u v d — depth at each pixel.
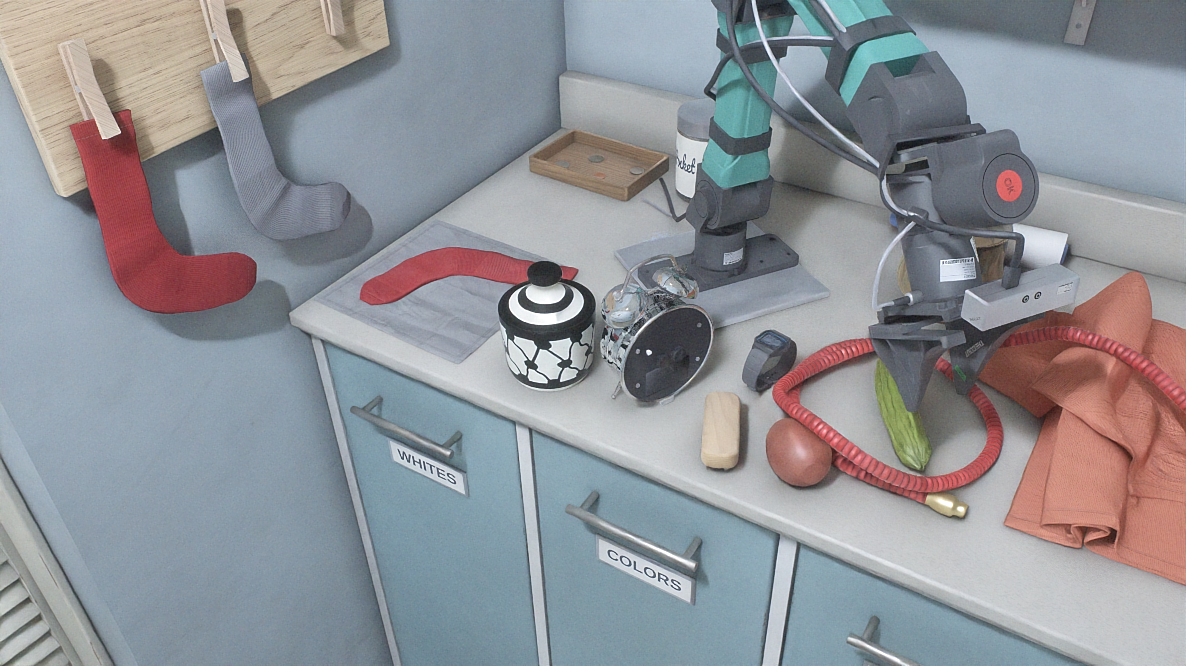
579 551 1.147
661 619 1.129
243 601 1.273
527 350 1.002
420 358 1.094
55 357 0.932
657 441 0.975
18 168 0.846
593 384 1.049
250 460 1.203
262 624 1.321
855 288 1.184
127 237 0.926
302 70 1.063
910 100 0.765
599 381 1.053
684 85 1.444
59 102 0.843
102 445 1.009
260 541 1.265
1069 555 0.846
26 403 0.921
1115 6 1.086
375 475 1.324
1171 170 1.144
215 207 1.039
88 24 0.844
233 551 1.227
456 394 1.088
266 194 1.054
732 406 0.963
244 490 1.210
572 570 1.178
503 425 1.095
